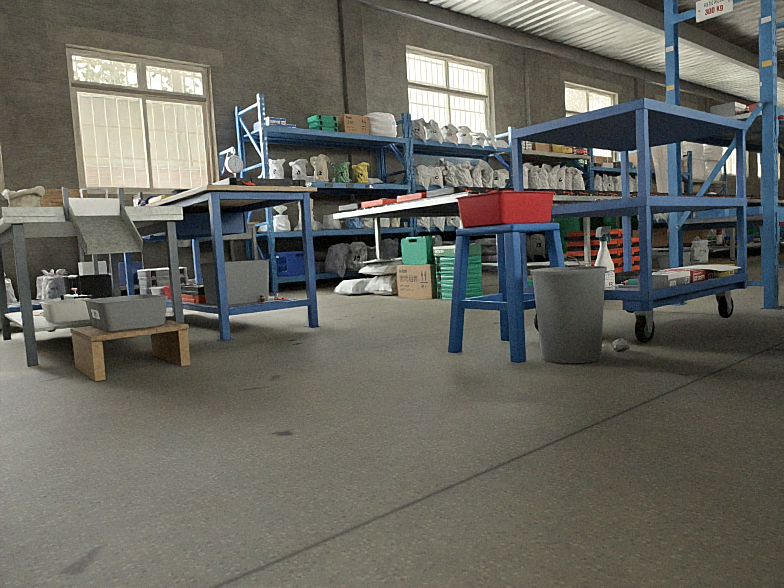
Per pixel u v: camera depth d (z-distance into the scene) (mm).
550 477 960
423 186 7214
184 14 5983
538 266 8285
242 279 2913
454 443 1152
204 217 3476
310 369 1966
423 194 4178
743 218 2488
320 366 2007
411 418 1337
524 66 9468
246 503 929
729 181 14797
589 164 9523
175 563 757
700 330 2264
